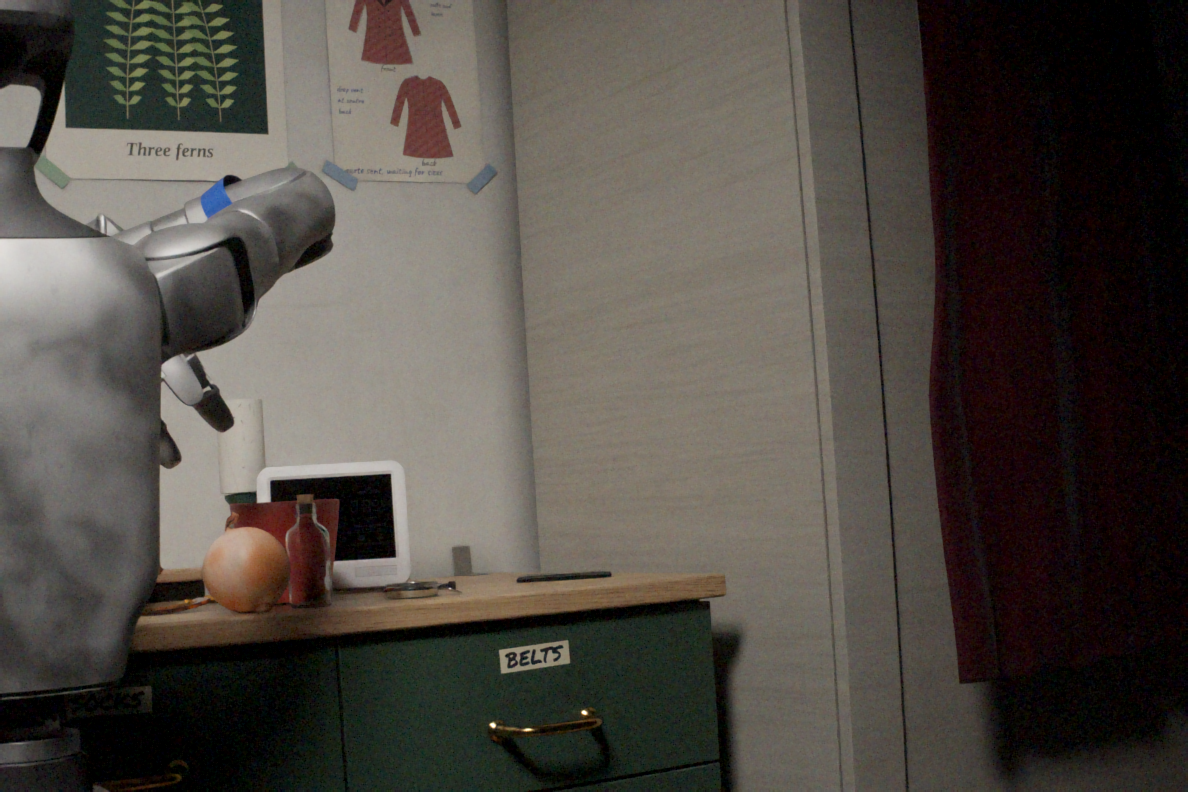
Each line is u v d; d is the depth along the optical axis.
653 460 1.814
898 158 1.650
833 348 1.568
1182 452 1.747
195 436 1.821
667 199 1.780
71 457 0.962
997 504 1.589
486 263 2.046
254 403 1.717
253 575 1.365
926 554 1.623
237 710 1.340
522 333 2.066
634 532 1.850
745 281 1.665
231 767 1.332
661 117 1.786
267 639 1.348
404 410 1.967
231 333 1.083
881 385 1.608
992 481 1.588
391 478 1.696
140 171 1.808
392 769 1.412
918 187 1.662
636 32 1.823
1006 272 1.611
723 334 1.699
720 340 1.704
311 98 1.934
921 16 1.591
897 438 1.614
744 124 1.660
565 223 1.963
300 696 1.372
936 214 1.566
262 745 1.349
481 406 2.025
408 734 1.423
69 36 1.006
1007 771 1.663
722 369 1.702
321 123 1.939
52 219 0.984
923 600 1.616
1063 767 1.711
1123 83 1.747
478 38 2.068
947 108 1.589
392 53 1.995
